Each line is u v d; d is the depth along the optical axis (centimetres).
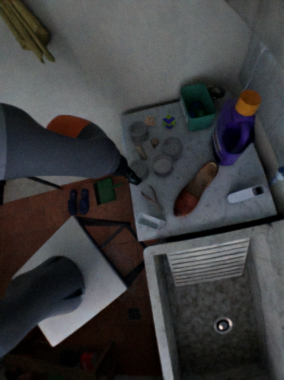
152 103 77.0
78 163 29.5
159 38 46.5
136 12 37.6
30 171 25.6
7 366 99.6
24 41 34.5
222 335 64.8
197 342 66.2
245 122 41.0
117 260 145.1
